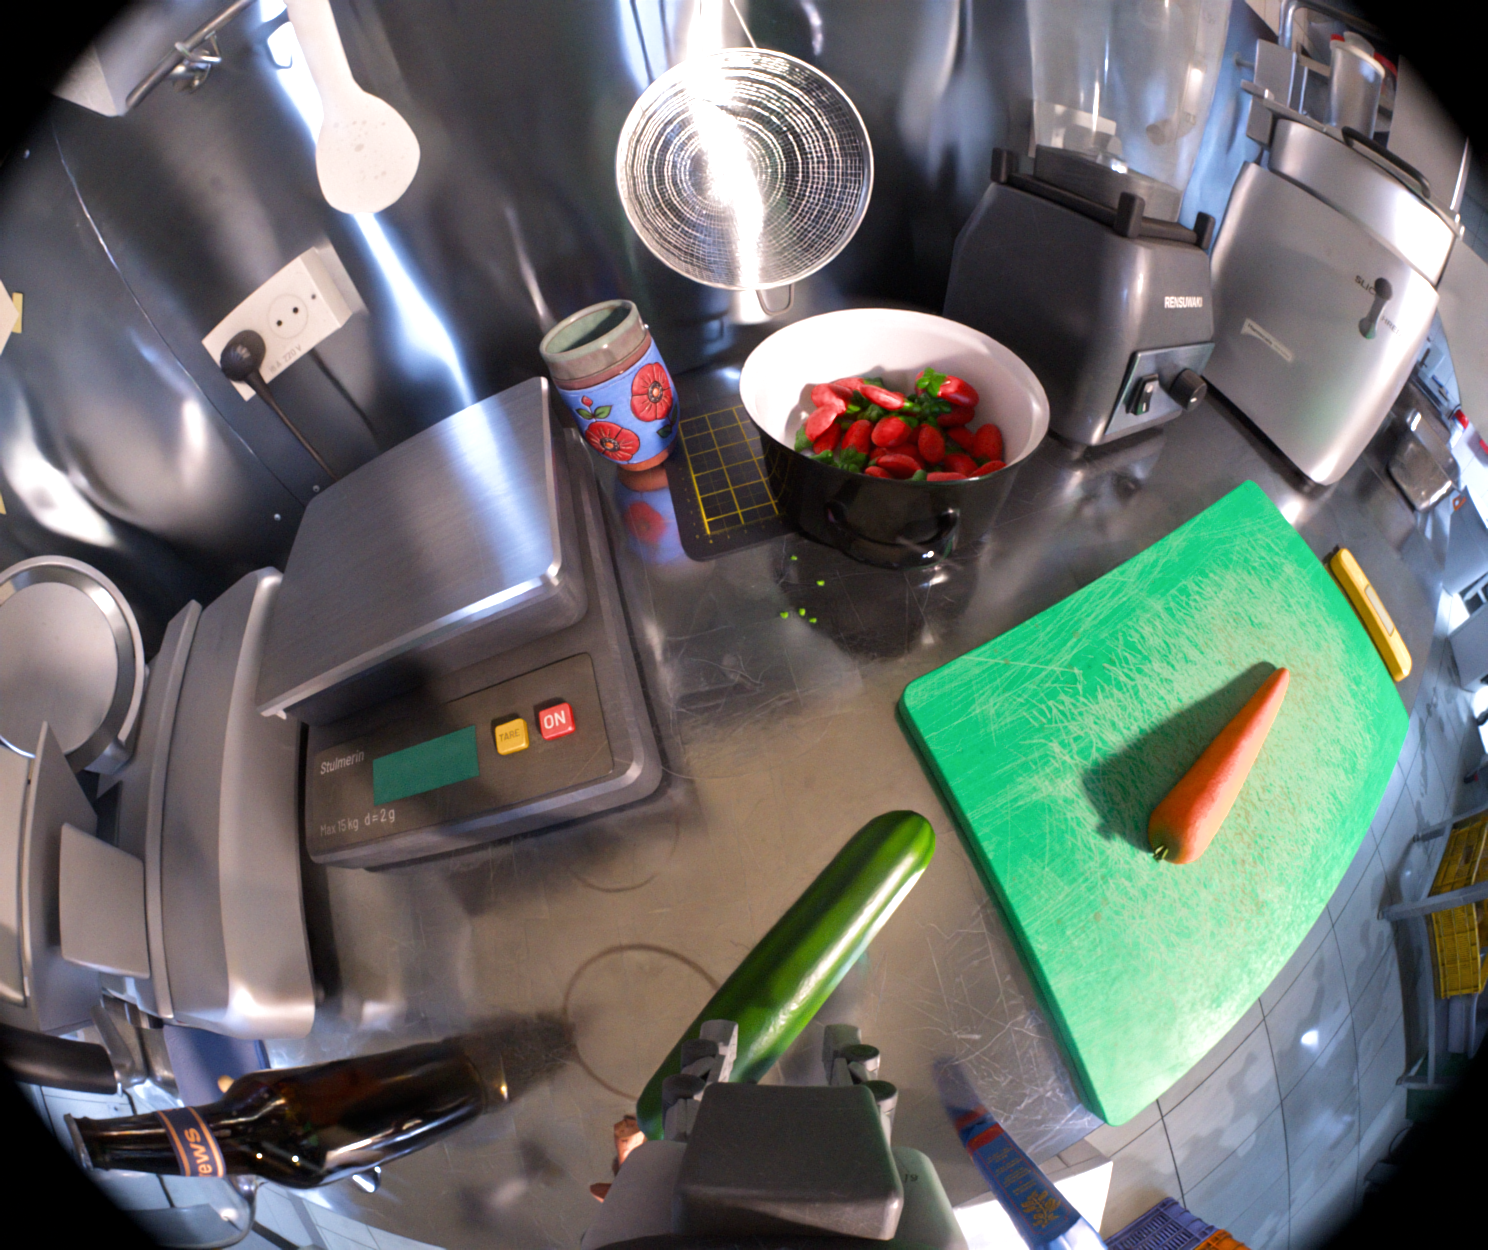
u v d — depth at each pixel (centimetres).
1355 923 42.5
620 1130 14.7
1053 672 24.2
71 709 14.9
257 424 29.2
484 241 28.6
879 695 26.9
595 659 25.4
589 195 28.9
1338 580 23.2
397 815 21.8
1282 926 12.5
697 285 39.2
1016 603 28.4
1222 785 15.9
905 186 34.9
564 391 30.9
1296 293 19.6
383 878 24.1
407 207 23.2
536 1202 12.1
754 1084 6.2
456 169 22.6
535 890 23.4
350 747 24.4
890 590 30.2
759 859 23.2
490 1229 10.1
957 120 28.8
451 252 28.0
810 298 43.8
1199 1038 11.2
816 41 21.2
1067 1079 13.6
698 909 22.2
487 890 23.5
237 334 20.0
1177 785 18.1
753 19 18.8
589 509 31.9
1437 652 63.1
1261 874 14.8
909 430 31.6
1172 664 22.8
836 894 18.9
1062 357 29.5
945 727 23.9
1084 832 19.5
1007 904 18.9
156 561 30.0
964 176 34.5
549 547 22.6
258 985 13.7
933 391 31.2
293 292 21.2
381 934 22.0
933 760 23.3
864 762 25.0
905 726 25.7
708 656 29.7
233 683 23.7
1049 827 20.1
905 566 24.0
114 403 16.4
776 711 27.3
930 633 28.3
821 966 17.1
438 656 24.3
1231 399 34.7
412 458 30.0
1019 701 23.8
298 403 30.4
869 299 45.7
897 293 45.8
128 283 10.9
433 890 23.6
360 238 23.1
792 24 19.6
